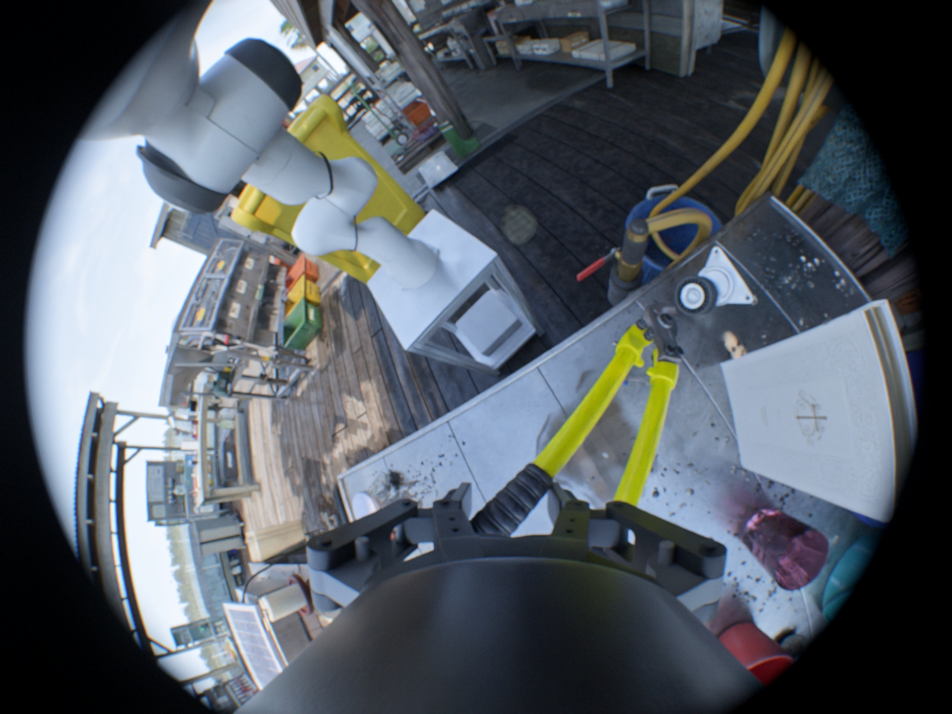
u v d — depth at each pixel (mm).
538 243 1463
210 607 1771
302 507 1990
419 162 2443
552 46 1615
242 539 2796
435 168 2042
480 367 1114
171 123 74
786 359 135
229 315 1743
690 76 1120
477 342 1206
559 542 55
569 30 1558
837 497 62
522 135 1801
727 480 217
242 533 2813
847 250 149
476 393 1416
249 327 1876
